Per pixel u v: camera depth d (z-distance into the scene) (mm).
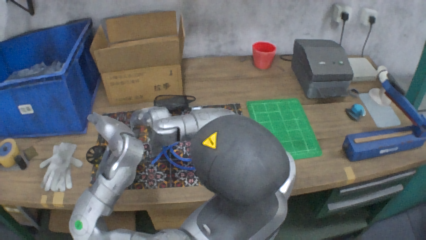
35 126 978
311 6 1225
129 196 838
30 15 1087
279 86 1206
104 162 592
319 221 1418
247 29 1298
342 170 885
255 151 357
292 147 961
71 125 995
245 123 391
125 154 529
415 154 906
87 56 1092
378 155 902
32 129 987
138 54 976
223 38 1322
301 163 916
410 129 925
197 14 1224
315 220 1426
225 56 1374
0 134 985
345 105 1118
